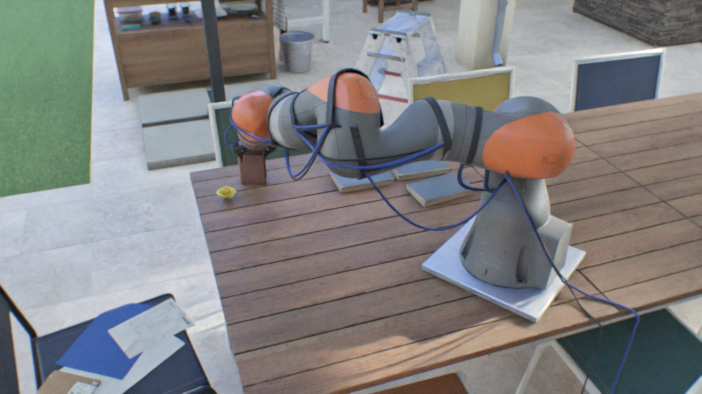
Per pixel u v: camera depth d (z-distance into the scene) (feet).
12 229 9.776
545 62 16.505
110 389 5.331
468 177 6.498
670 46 17.766
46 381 5.389
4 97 14.258
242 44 14.296
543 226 4.791
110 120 13.182
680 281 5.102
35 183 11.046
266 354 4.372
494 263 4.897
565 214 5.928
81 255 9.235
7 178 11.138
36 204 10.393
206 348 7.684
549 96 14.551
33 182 10.976
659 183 6.439
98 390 5.322
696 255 5.403
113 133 12.663
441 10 20.620
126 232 9.745
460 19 15.797
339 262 5.264
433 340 4.505
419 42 17.780
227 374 7.337
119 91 14.516
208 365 7.452
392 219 5.821
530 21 19.678
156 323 5.996
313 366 4.283
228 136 7.344
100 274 8.867
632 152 7.022
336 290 4.959
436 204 6.049
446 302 4.870
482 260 4.957
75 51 16.846
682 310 8.364
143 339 5.819
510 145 4.229
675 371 5.574
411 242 5.517
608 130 7.491
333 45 17.471
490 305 4.829
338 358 4.348
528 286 4.913
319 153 4.291
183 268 9.005
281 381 4.168
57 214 10.147
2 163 11.572
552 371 7.432
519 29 18.949
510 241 4.794
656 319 6.125
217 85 12.594
